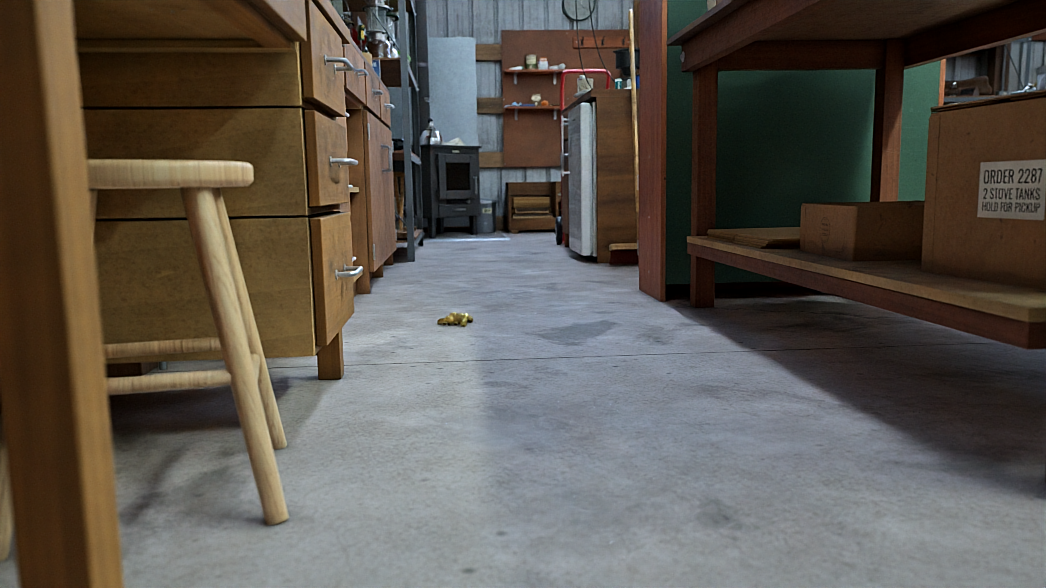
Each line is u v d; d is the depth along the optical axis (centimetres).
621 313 258.3
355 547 93.2
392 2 522.1
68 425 55.3
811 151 279.7
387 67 466.0
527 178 748.7
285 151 129.5
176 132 127.8
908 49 259.5
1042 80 481.2
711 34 230.9
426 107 665.8
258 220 130.6
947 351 193.2
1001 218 129.8
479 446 128.5
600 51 733.1
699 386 163.9
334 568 88.2
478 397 158.3
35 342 54.4
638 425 138.1
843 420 139.1
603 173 418.8
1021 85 784.2
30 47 52.0
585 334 223.1
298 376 179.1
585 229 424.8
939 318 126.3
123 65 125.8
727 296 292.5
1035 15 203.4
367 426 140.4
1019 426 134.3
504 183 747.6
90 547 56.7
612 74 736.7
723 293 300.6
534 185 742.0
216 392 166.2
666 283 281.6
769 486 109.6
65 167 54.6
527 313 261.7
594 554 90.3
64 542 56.4
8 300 53.9
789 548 91.0
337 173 152.8
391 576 86.1
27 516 55.9
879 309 257.2
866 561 87.7
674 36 254.8
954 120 140.1
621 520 99.3
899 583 82.9
